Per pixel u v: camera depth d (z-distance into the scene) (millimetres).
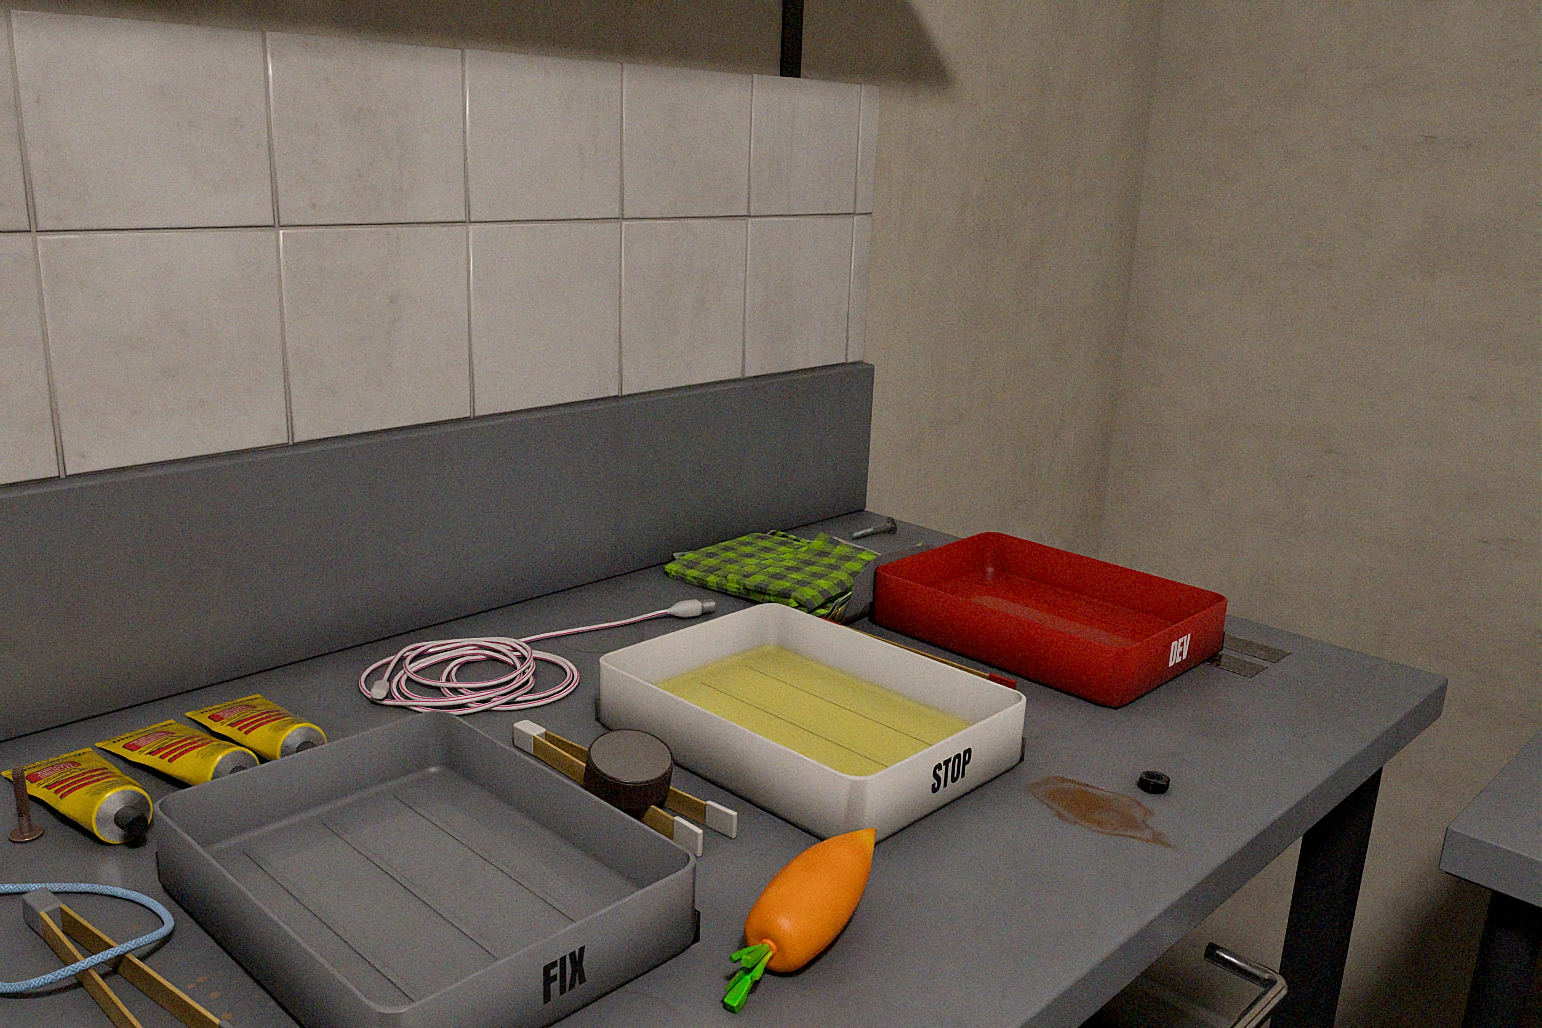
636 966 612
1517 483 1479
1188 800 811
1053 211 1590
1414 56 1475
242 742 806
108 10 790
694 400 1190
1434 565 1557
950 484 1561
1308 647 1072
